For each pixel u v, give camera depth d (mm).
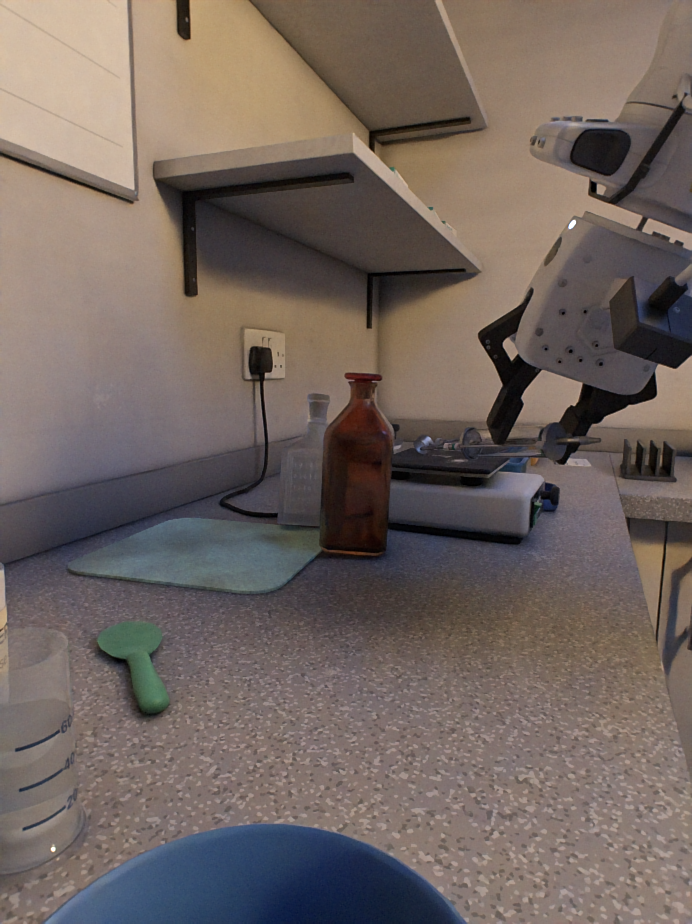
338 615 489
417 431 1647
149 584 555
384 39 1076
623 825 264
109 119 694
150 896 161
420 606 509
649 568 1020
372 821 266
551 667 406
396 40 1079
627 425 1467
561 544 693
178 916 165
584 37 1384
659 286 338
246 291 1015
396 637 450
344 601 519
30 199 617
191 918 167
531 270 1496
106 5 678
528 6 1416
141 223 770
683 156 347
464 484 715
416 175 1565
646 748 319
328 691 374
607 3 1358
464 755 312
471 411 1599
